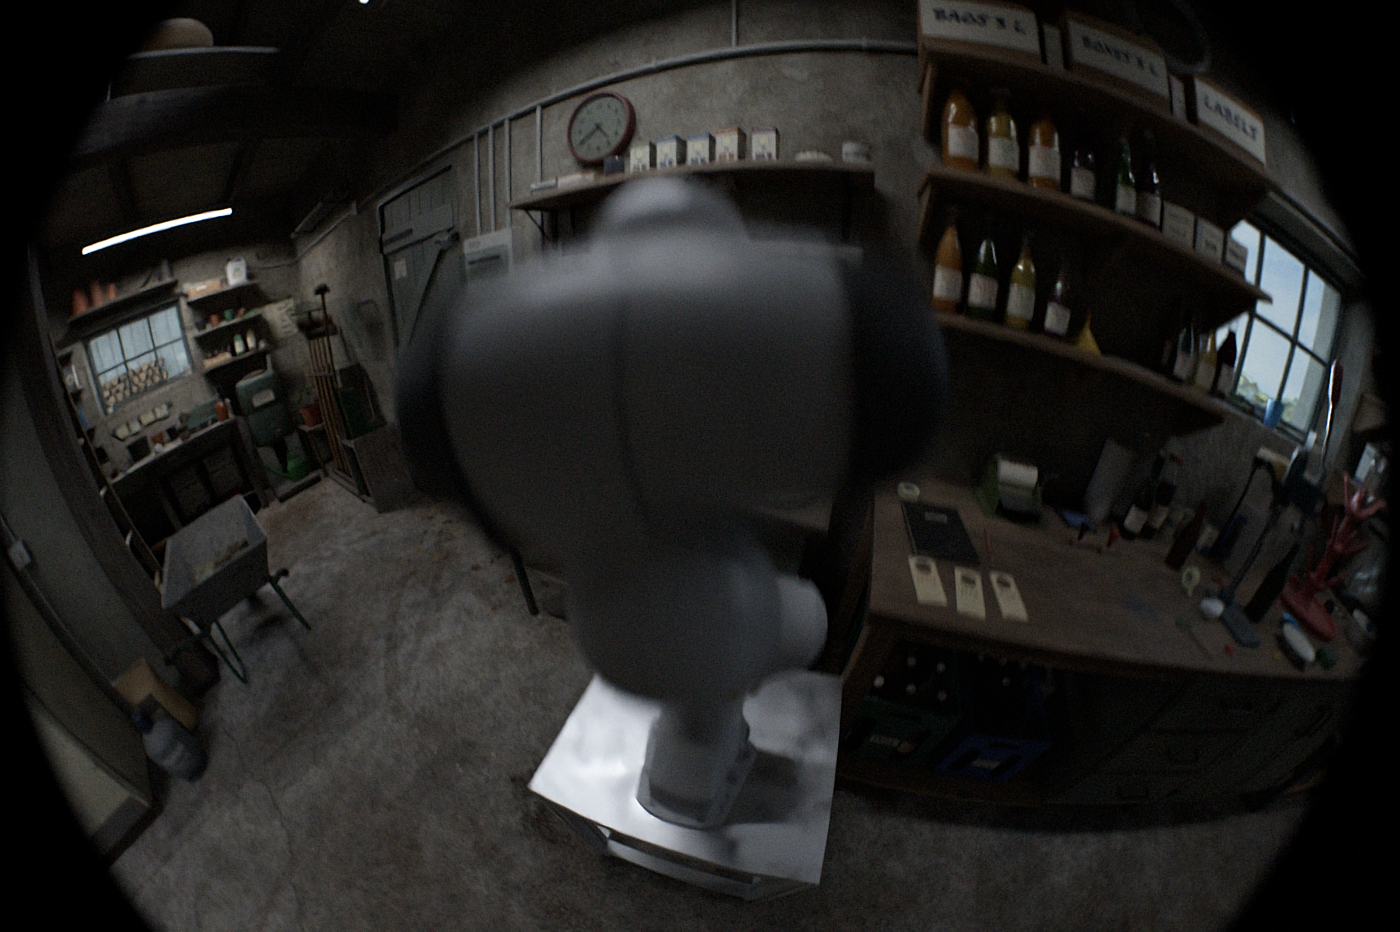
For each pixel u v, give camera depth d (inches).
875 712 32.59
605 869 29.64
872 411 3.86
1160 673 14.32
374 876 22.06
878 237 33.38
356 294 75.47
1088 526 25.63
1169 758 15.03
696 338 3.78
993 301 25.67
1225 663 11.16
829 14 22.26
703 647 5.18
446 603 63.67
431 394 4.24
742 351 3.78
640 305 3.85
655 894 27.48
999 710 36.79
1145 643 16.03
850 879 27.55
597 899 26.45
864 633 26.53
